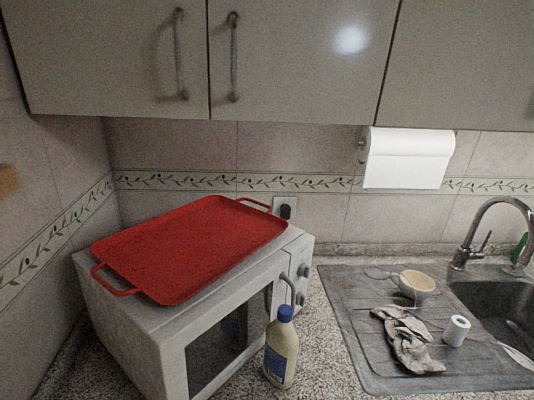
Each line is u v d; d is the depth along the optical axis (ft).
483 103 1.997
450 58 1.855
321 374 2.326
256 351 2.415
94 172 2.754
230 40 1.730
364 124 2.007
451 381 2.316
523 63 1.898
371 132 2.532
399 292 3.231
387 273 3.501
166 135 3.009
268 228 2.586
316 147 3.172
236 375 2.286
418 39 1.794
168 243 2.309
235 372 2.307
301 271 2.469
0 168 0.739
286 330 1.980
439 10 1.733
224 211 2.832
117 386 2.168
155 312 1.705
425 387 2.258
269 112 1.929
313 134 3.107
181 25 1.680
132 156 3.082
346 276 3.431
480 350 2.610
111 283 1.901
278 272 2.245
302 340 2.601
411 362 2.395
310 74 1.842
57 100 1.812
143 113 1.880
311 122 1.977
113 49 1.711
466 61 1.869
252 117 1.936
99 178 2.864
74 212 2.419
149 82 1.802
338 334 2.676
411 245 3.779
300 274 2.482
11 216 1.740
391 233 3.746
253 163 3.206
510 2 1.738
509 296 3.573
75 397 2.086
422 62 1.854
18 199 1.795
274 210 3.450
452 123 2.045
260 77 1.831
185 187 3.278
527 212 2.752
